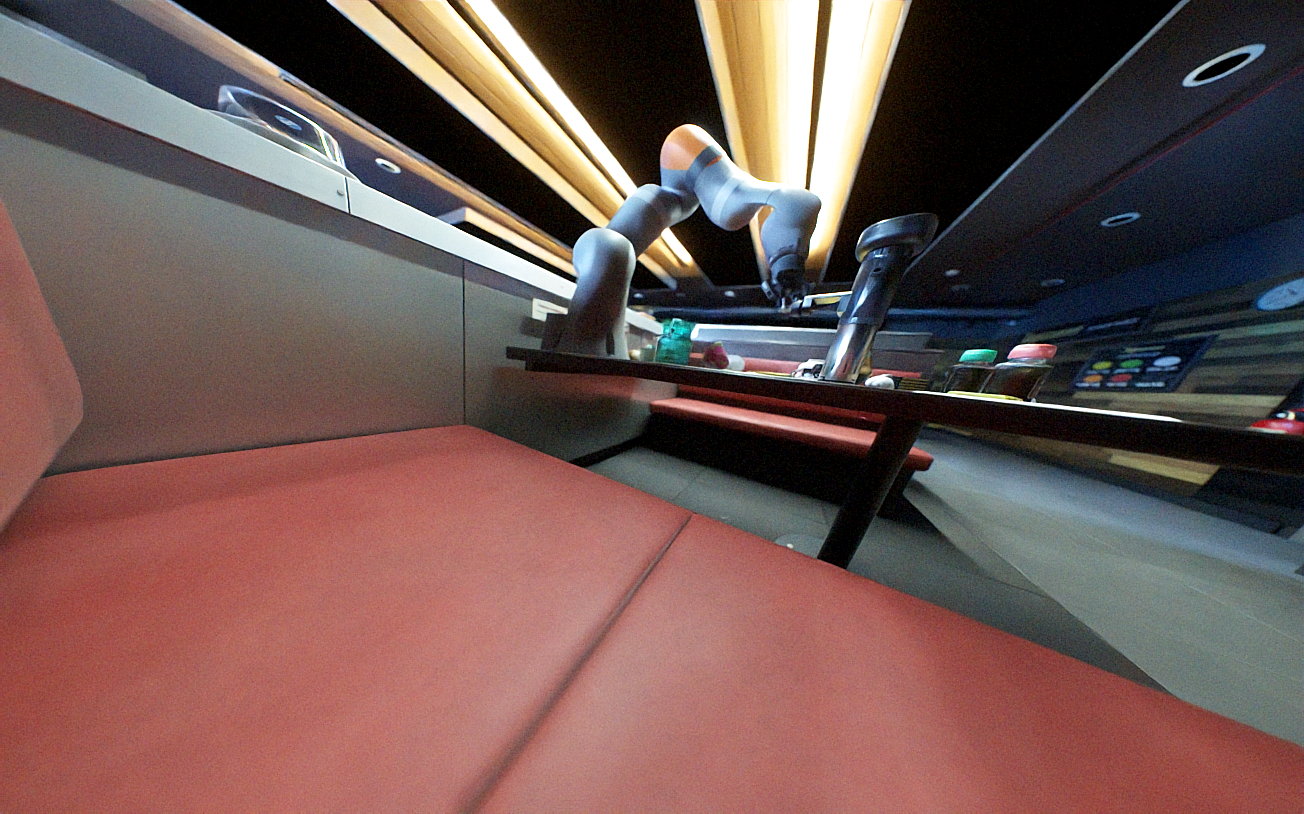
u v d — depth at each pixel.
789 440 1.200
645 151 1.729
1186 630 0.696
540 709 0.142
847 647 0.197
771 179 2.092
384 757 0.118
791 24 1.178
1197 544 1.252
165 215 0.310
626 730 0.137
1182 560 1.075
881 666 0.186
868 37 1.190
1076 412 0.262
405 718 0.131
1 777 0.103
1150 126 1.412
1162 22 0.909
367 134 2.146
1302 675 0.602
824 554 0.739
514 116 1.815
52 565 0.186
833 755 0.137
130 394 0.324
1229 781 0.146
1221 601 0.837
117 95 0.269
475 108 1.639
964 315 4.052
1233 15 1.008
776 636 0.198
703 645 0.185
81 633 0.149
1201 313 2.116
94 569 0.186
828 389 0.359
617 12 1.061
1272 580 1.005
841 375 0.432
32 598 0.165
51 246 0.269
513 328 0.718
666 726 0.141
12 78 0.235
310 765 0.114
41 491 0.257
